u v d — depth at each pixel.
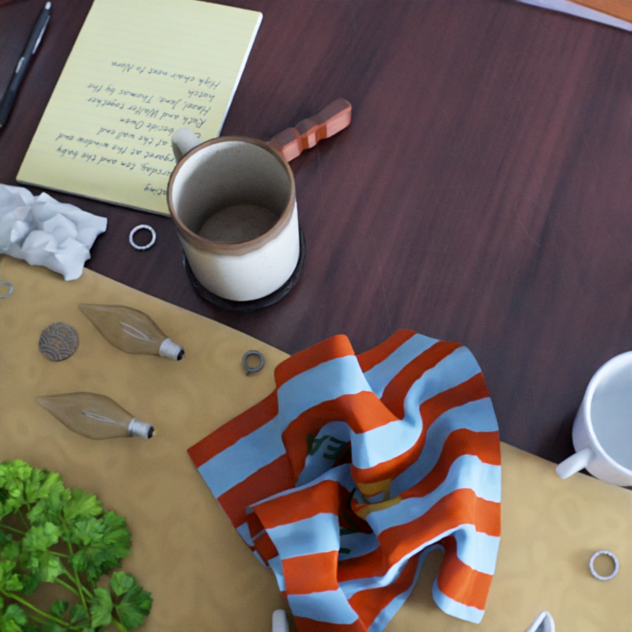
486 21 0.767
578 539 0.621
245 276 0.628
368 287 0.689
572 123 0.732
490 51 0.757
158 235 0.707
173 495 0.639
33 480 0.632
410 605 0.611
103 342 0.676
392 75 0.750
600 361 0.666
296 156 0.724
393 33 0.765
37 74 0.760
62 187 0.717
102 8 0.774
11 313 0.686
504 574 0.615
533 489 0.633
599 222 0.703
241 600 0.614
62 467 0.647
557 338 0.672
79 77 0.751
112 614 0.613
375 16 0.771
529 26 0.765
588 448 0.569
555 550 0.619
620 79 0.746
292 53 0.760
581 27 0.764
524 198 0.711
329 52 0.759
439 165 0.722
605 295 0.683
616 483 0.604
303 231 0.705
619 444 0.637
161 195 0.712
